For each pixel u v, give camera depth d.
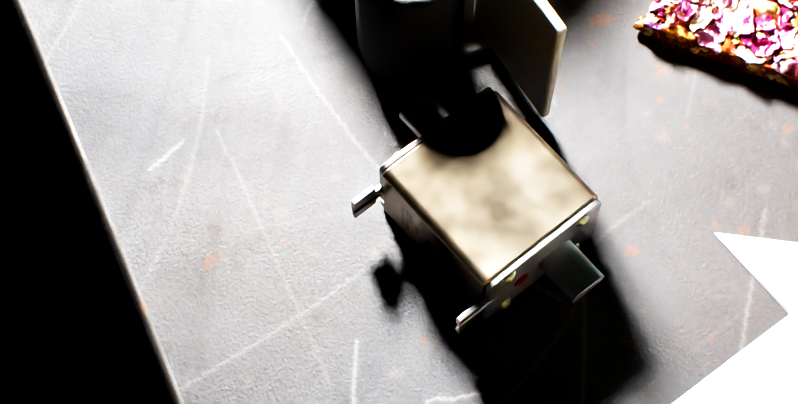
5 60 1.415
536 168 0.410
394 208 0.423
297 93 0.451
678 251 0.433
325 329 0.421
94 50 0.456
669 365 0.419
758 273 0.429
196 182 0.439
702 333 0.423
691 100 0.452
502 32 0.436
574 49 0.459
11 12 1.436
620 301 0.426
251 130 0.446
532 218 0.404
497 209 0.405
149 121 0.447
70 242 1.342
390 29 0.414
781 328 0.422
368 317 0.423
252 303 0.424
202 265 0.428
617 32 0.461
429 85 0.453
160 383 1.291
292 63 0.455
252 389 0.414
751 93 0.454
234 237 0.432
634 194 0.440
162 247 0.430
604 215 0.437
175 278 0.427
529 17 0.409
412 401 0.413
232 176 0.440
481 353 0.419
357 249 0.431
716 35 0.454
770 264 0.430
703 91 0.454
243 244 0.431
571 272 0.412
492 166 0.410
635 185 0.441
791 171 0.443
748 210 0.438
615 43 0.460
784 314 0.425
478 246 0.401
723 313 0.425
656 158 0.444
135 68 0.454
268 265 0.429
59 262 1.335
